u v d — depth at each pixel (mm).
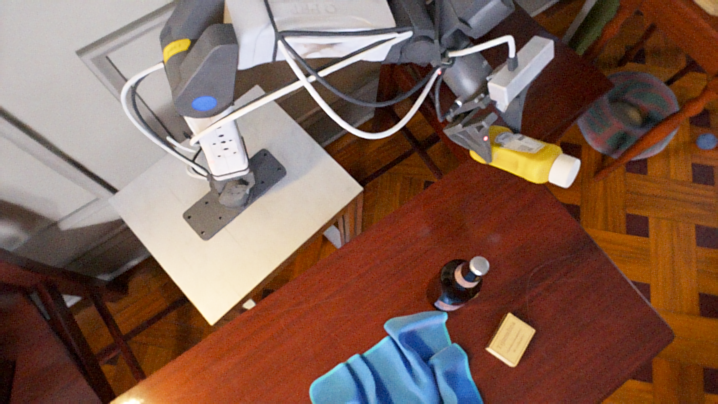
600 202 1597
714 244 1554
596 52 1304
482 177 826
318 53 525
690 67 1638
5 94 779
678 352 1444
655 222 1576
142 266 1513
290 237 850
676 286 1508
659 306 1488
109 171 1104
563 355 731
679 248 1548
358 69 1419
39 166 957
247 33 456
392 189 1605
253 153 902
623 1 1139
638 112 1663
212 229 843
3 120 799
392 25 518
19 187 971
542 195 816
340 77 1393
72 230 1207
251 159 888
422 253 781
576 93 1212
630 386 1411
